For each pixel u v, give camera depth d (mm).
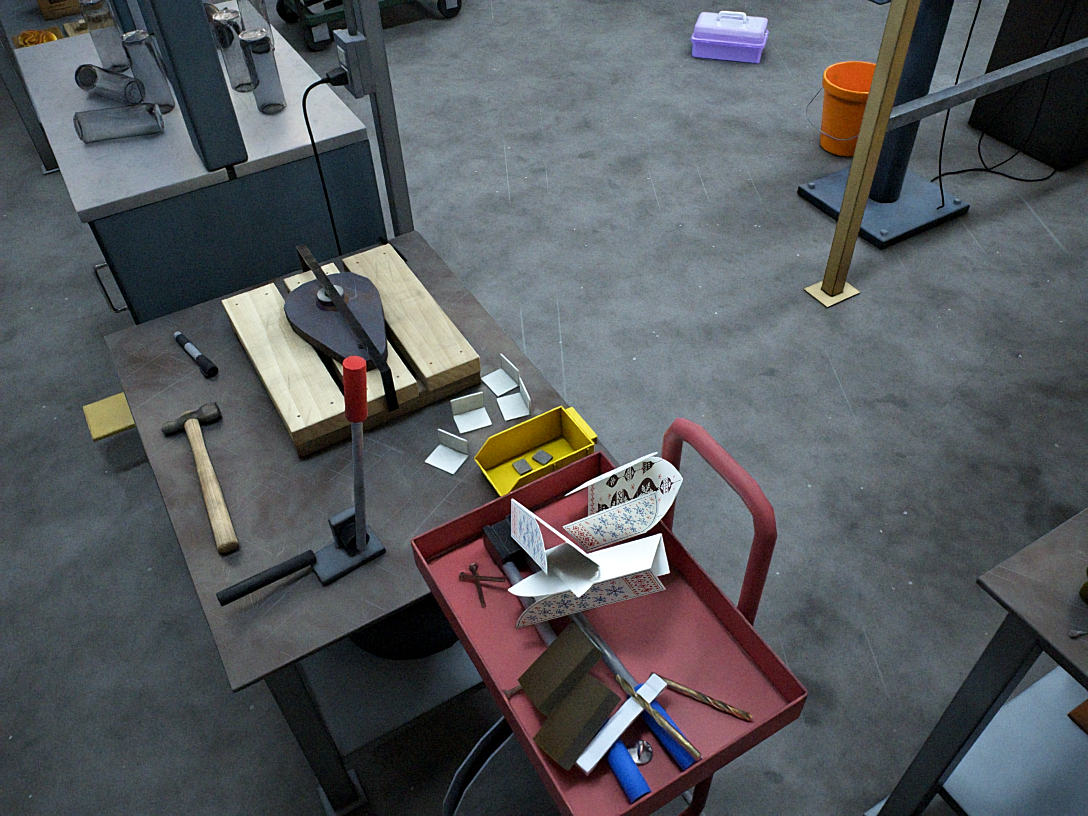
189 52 1680
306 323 1649
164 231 1872
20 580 2127
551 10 4442
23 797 1765
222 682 1928
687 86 3829
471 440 1568
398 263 1815
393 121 1883
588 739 1007
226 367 1719
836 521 2188
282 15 4373
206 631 2017
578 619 1140
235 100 2069
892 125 2419
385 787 1760
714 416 2449
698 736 1055
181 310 1846
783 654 1940
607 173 3350
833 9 4362
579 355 2638
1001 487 2249
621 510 1138
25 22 4023
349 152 1980
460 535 1249
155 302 1961
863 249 2972
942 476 2279
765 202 3185
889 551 2122
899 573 2078
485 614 1179
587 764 1001
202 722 1865
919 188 3160
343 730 1647
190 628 2024
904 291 2810
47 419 2507
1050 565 1144
